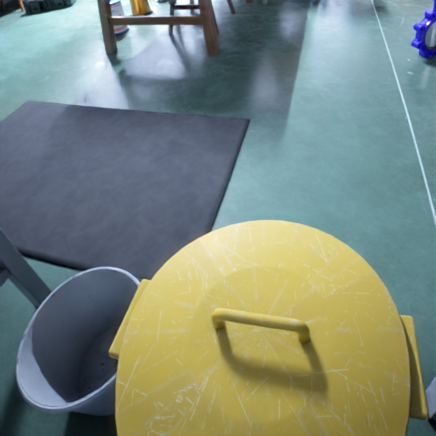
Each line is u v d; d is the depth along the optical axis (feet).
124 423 0.844
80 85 5.433
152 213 3.130
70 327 1.954
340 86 5.043
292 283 1.175
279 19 7.625
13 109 4.853
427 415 0.863
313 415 0.827
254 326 1.038
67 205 3.201
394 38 6.466
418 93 4.764
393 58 5.743
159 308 1.122
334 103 4.667
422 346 2.025
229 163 3.720
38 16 9.199
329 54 5.984
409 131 4.049
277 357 0.953
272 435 0.794
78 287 1.985
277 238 1.381
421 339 2.063
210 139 4.095
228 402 0.855
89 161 3.785
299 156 3.793
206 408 0.847
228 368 0.930
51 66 6.147
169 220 3.057
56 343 1.838
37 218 3.047
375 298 1.132
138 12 8.313
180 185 3.450
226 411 0.838
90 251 2.745
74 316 1.983
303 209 3.146
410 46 6.128
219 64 5.849
